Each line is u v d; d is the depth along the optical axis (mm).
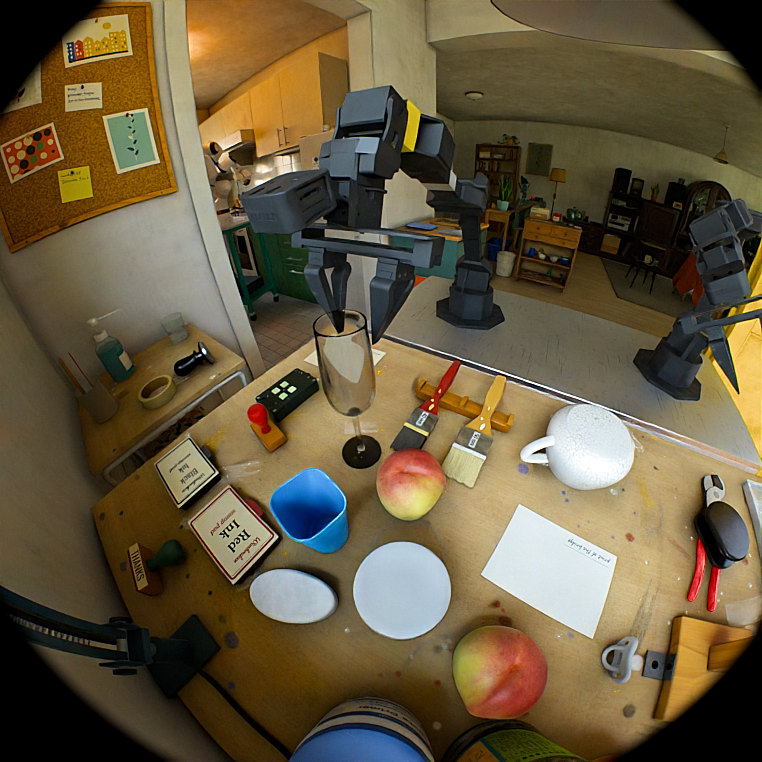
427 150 213
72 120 282
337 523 218
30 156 236
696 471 279
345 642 188
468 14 935
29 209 289
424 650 181
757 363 623
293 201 127
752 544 157
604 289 2868
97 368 569
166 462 331
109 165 419
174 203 624
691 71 787
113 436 402
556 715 109
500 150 4589
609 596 189
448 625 199
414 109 184
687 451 312
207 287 825
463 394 466
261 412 355
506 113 3701
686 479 274
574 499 293
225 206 1882
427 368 527
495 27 929
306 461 365
